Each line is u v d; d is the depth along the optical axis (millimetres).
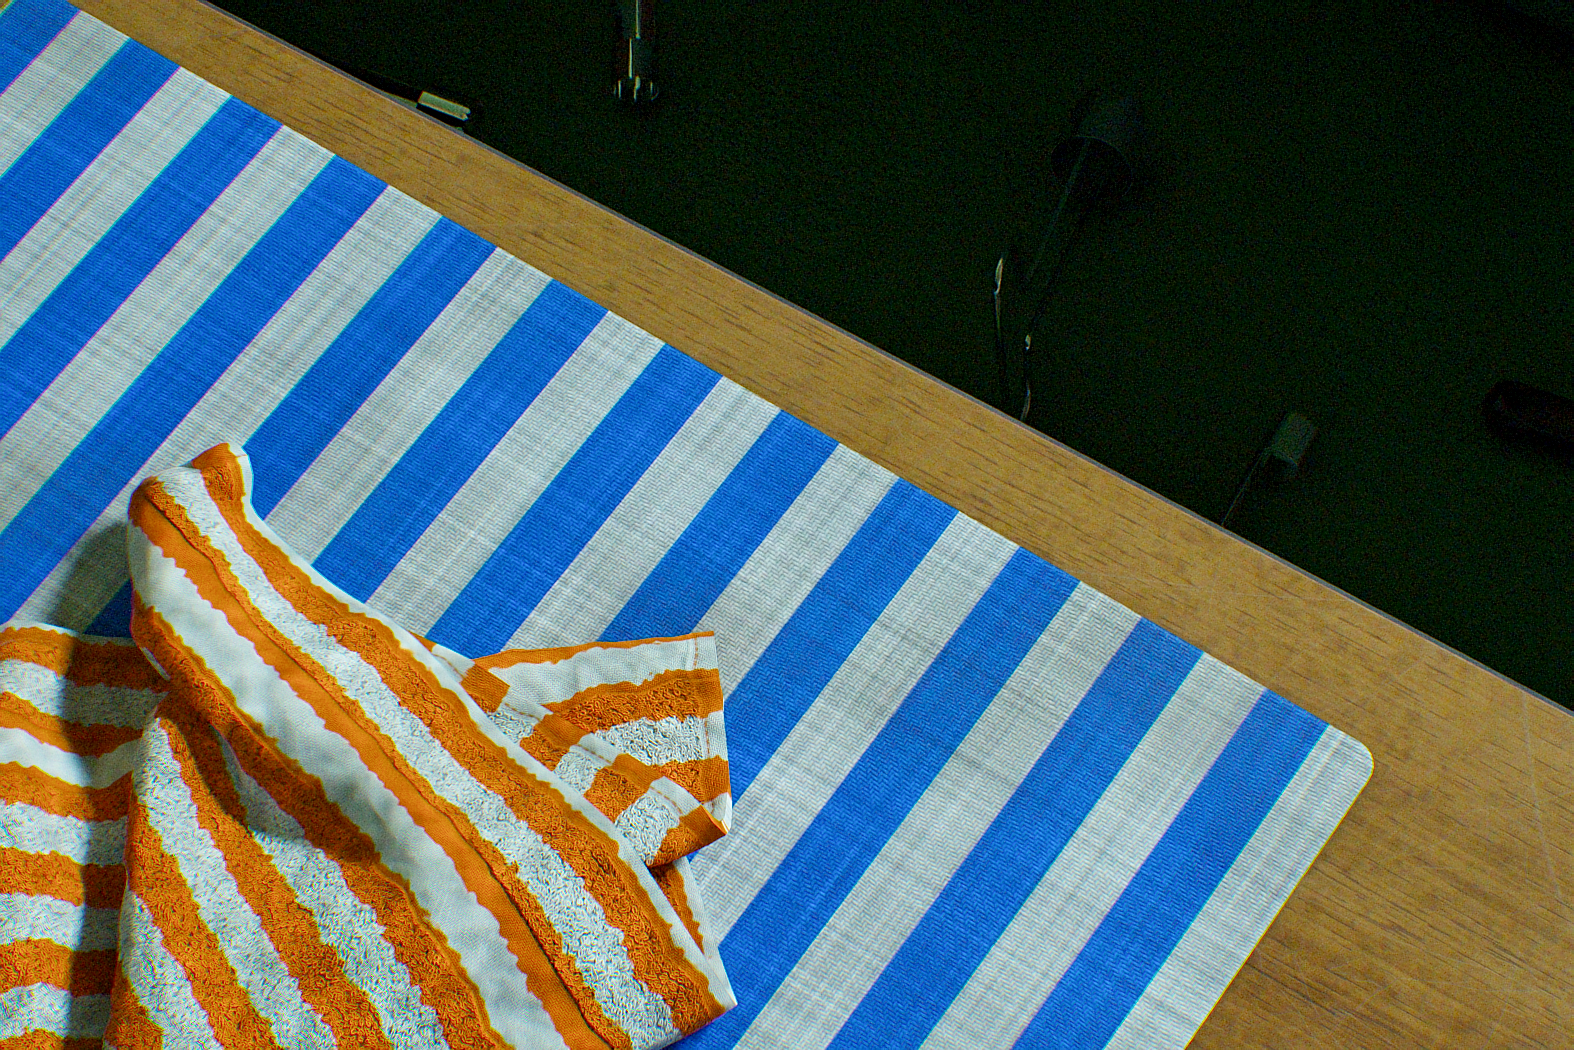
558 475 1263
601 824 1166
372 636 1213
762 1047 1165
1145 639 1229
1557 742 1210
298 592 1231
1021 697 1220
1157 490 1582
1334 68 1684
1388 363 1609
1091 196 1640
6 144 1332
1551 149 1662
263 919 1156
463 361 1285
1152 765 1208
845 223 1647
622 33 1693
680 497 1258
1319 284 1628
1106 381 1607
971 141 1667
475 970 1145
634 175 1662
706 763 1194
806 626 1234
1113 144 1618
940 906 1187
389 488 1262
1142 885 1188
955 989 1173
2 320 1297
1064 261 1613
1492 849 1193
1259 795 1202
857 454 1264
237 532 1243
